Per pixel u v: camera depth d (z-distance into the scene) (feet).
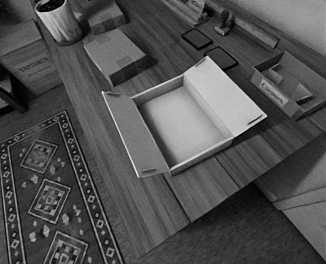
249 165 1.512
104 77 2.231
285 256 3.528
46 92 6.385
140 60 2.043
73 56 2.454
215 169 1.524
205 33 2.410
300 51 1.823
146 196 1.474
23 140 5.465
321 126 1.614
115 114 1.466
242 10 2.187
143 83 2.084
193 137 1.674
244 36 2.302
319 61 1.718
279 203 3.721
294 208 3.444
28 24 5.620
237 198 4.114
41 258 3.913
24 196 4.619
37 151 5.228
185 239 3.831
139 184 1.527
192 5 2.531
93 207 4.318
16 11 5.604
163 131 1.736
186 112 1.815
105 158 1.674
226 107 1.573
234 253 3.631
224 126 1.529
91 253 3.865
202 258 3.644
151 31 2.551
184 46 2.325
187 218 1.367
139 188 1.511
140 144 1.397
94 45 2.216
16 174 4.941
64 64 2.391
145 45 2.414
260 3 2.063
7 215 4.430
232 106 1.555
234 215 3.955
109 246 3.894
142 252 1.291
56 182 4.715
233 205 4.053
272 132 1.633
